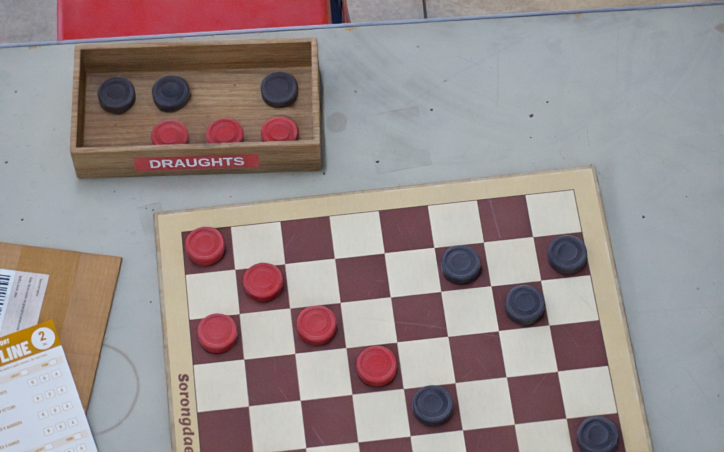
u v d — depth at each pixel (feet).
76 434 5.078
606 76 5.610
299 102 5.558
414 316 5.213
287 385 5.121
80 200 5.432
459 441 5.042
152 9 6.705
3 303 5.267
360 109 5.565
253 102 5.560
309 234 5.335
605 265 5.281
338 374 5.135
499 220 5.350
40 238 5.376
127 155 5.366
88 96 5.575
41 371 5.153
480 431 5.054
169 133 5.478
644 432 5.049
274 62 5.592
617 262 5.323
